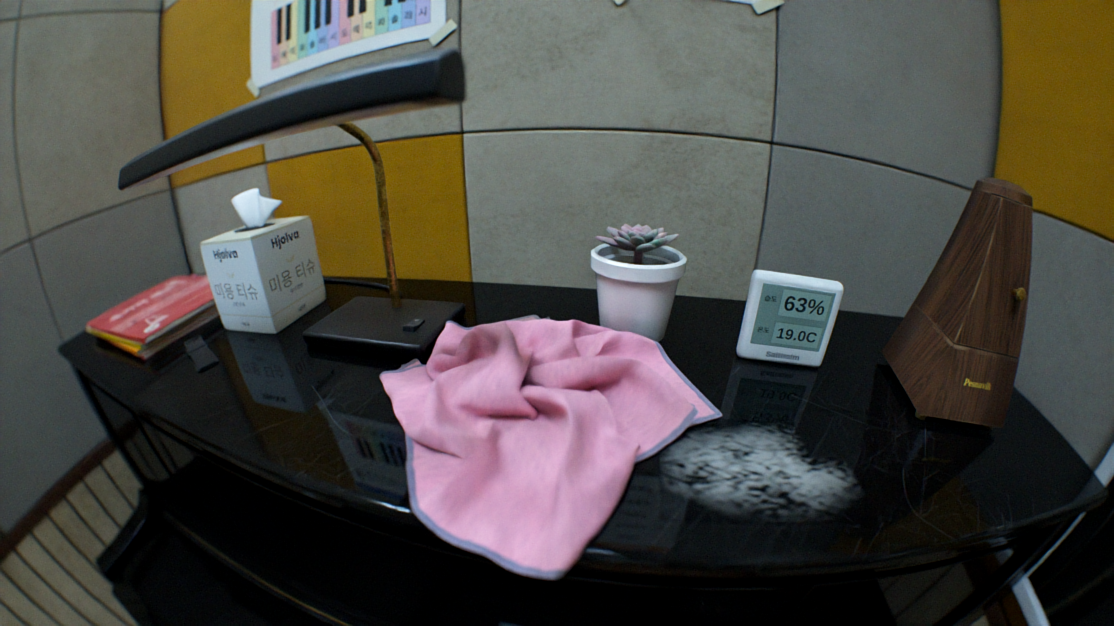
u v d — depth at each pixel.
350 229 0.601
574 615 0.263
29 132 0.221
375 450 0.246
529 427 0.259
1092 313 0.181
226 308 0.395
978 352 0.214
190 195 0.633
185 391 0.285
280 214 0.613
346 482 0.217
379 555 0.278
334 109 0.148
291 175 0.573
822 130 0.409
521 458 0.240
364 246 0.611
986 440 0.212
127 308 0.420
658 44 0.406
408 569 0.278
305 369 0.336
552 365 0.294
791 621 0.232
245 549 0.432
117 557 0.378
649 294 0.352
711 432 0.265
